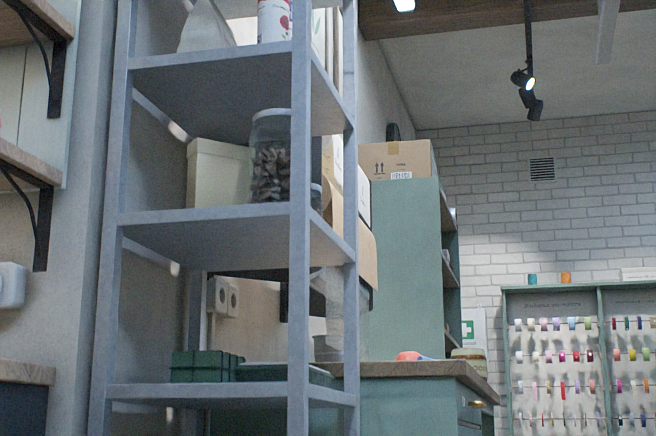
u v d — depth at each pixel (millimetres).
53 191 1588
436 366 1891
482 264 6027
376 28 4409
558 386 5543
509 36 4924
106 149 1692
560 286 5631
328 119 1948
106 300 1573
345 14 2089
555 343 5738
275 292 2725
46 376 1479
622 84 5575
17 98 1666
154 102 1853
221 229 1635
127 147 1671
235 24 2504
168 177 1974
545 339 5760
